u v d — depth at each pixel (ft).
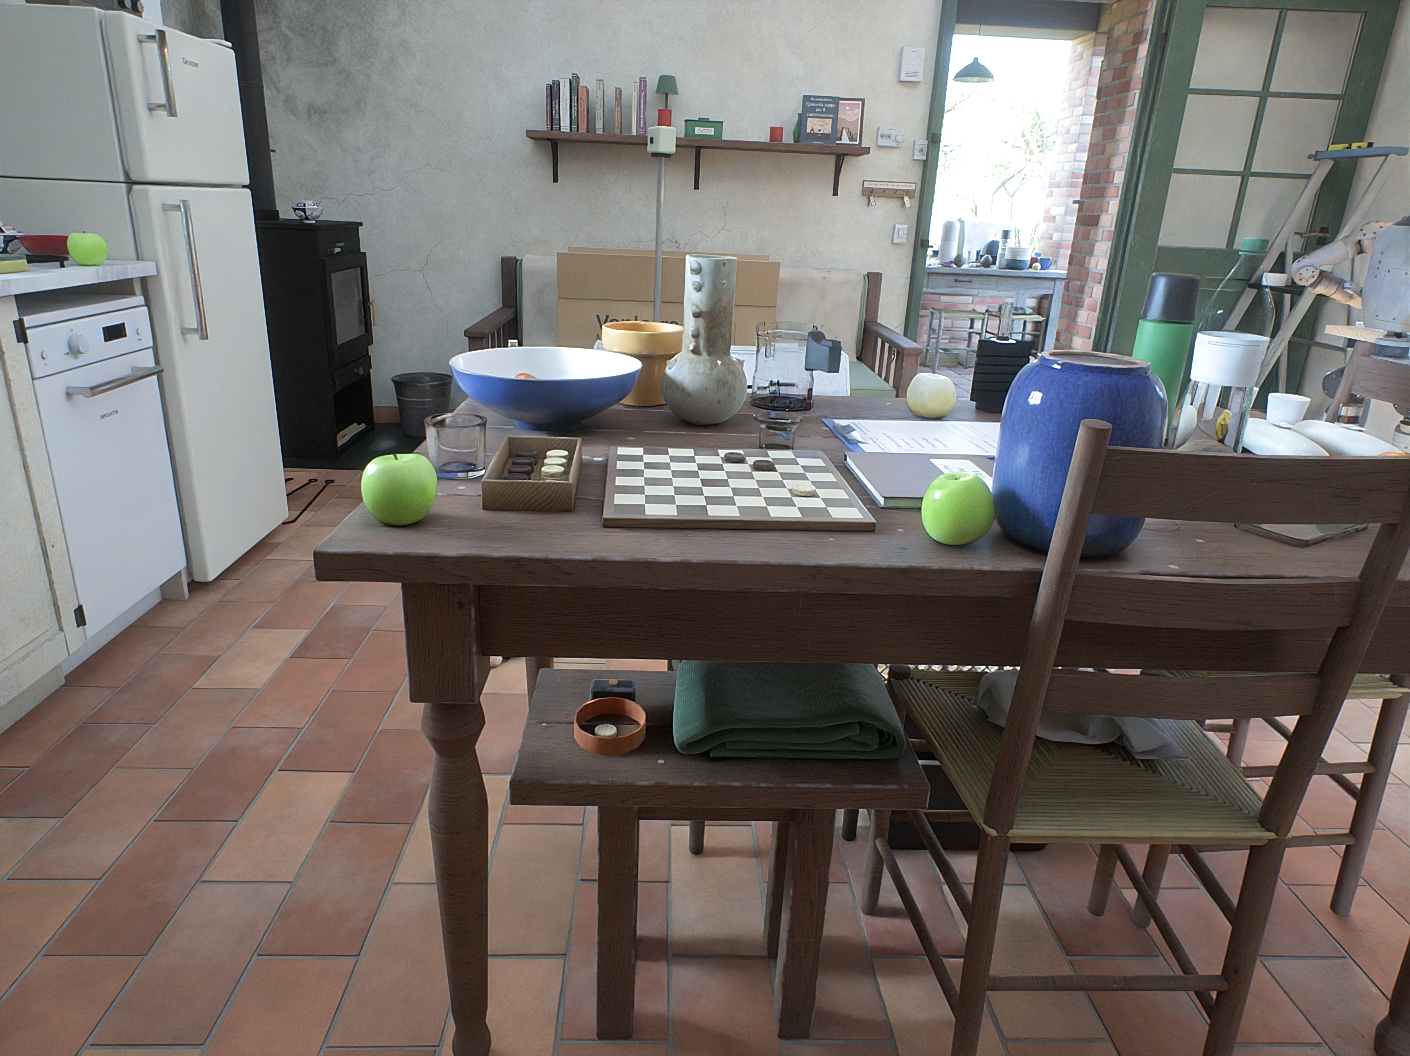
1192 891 5.107
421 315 14.076
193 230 7.651
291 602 8.126
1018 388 3.050
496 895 4.842
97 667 6.899
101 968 4.281
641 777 3.465
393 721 6.381
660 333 4.819
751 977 4.403
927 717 4.013
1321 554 3.217
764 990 4.333
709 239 13.875
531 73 13.002
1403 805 5.970
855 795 3.493
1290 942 4.776
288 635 7.527
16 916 4.557
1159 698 3.058
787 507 3.328
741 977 4.400
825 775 3.530
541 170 13.442
